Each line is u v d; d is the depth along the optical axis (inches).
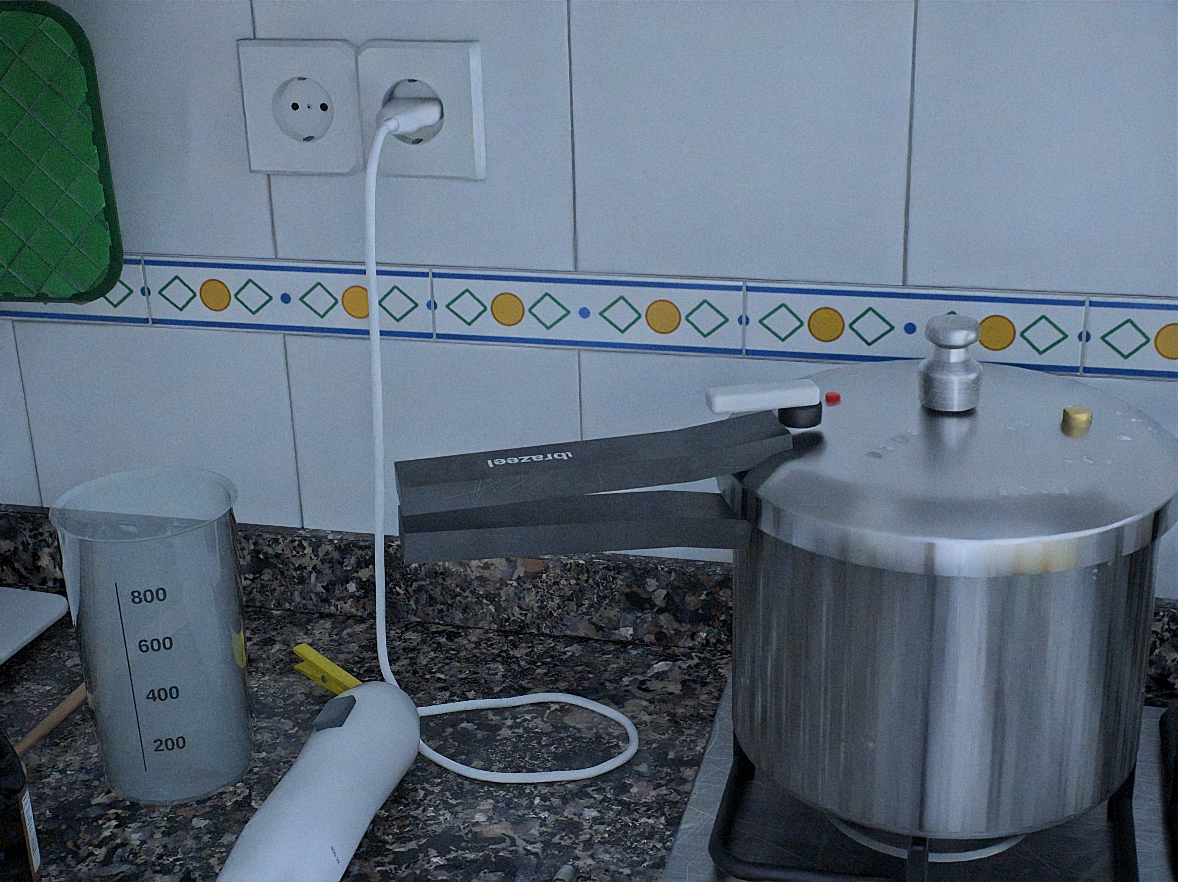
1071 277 38.32
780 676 32.98
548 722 40.55
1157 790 36.82
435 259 41.85
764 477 31.90
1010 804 31.96
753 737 34.44
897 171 38.37
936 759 31.61
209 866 35.54
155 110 42.17
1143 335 38.37
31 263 41.79
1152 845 34.98
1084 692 31.60
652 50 38.67
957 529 29.67
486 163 40.62
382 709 37.10
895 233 38.90
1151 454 31.90
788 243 39.58
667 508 32.77
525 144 40.21
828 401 34.19
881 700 31.50
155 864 35.66
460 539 31.64
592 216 40.48
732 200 39.52
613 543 32.31
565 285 41.24
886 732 31.70
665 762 38.79
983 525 29.68
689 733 39.92
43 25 39.45
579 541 32.15
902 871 34.38
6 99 40.33
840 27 37.49
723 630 43.23
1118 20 36.08
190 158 42.43
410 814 37.12
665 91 38.95
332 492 45.05
